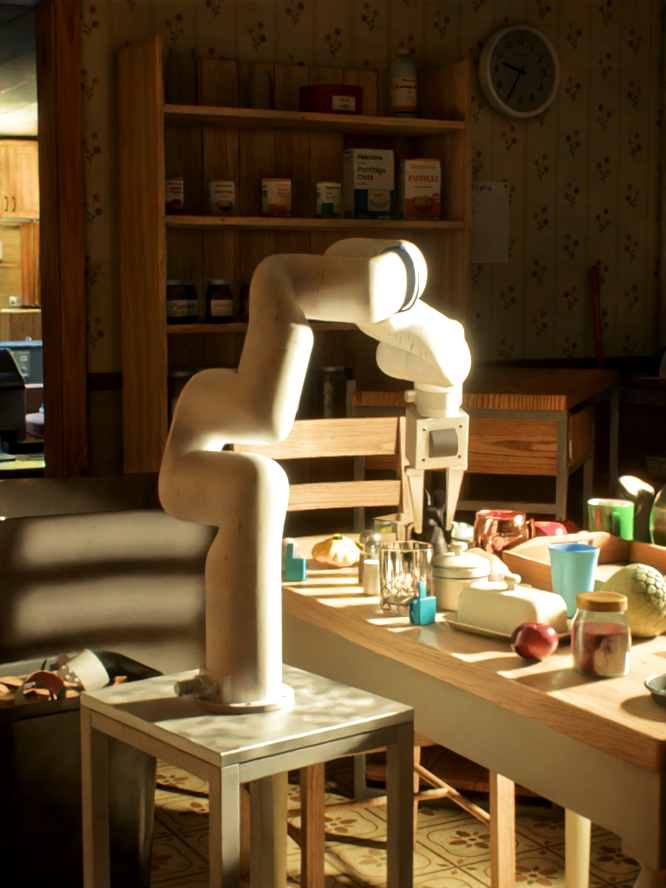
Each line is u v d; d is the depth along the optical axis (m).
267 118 4.162
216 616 1.821
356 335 4.675
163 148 4.004
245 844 3.060
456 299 4.542
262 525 1.801
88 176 4.233
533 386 3.559
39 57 4.264
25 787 2.602
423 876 3.074
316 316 1.925
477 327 4.905
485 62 4.786
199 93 4.357
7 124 10.372
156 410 4.092
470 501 3.382
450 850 3.215
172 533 3.334
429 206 4.501
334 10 4.559
